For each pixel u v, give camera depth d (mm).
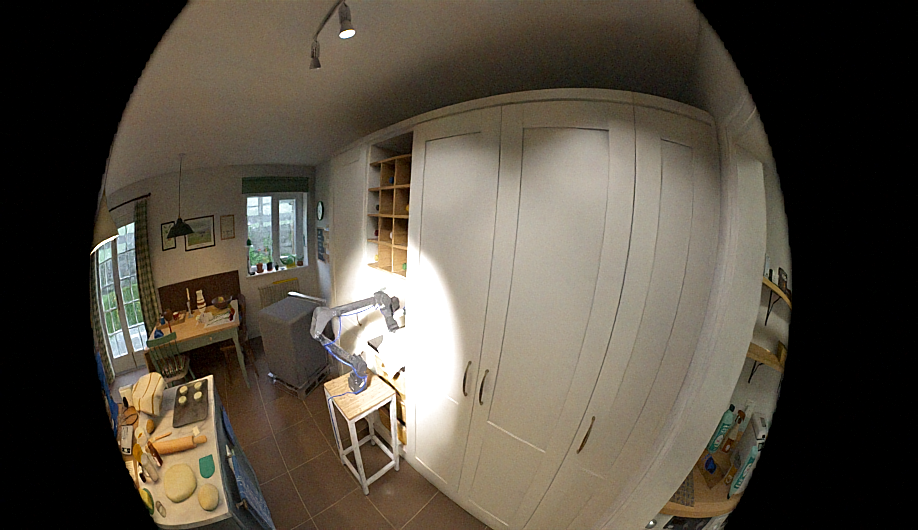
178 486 249
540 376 798
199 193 1859
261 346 2758
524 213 758
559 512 767
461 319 1012
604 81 689
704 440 267
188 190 1699
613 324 611
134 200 860
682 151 360
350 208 1514
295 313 2027
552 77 821
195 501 272
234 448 832
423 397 1278
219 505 336
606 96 472
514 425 898
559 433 753
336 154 1550
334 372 2601
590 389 663
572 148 604
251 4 259
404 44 730
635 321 545
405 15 552
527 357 826
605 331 616
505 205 792
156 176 1167
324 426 1830
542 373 791
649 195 466
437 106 1376
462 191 910
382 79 1020
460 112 839
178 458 354
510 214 785
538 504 858
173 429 442
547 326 760
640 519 383
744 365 403
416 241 1114
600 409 639
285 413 1834
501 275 847
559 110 594
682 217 406
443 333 1095
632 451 548
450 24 601
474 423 1039
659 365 496
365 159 1314
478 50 748
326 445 1643
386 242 1322
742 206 177
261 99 935
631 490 466
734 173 184
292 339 1912
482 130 794
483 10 507
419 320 1194
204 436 510
